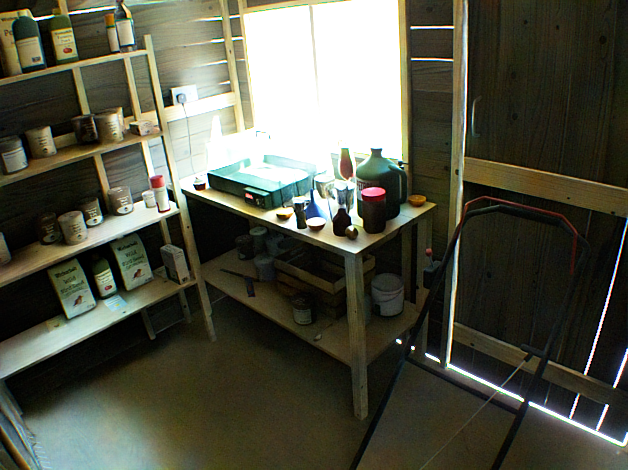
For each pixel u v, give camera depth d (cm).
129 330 246.8
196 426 195.9
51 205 198.6
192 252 225.2
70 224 182.8
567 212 147.2
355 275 158.4
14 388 204.5
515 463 163.2
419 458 171.7
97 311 211.3
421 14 157.4
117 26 171.0
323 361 229.4
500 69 145.0
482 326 193.0
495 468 113.8
